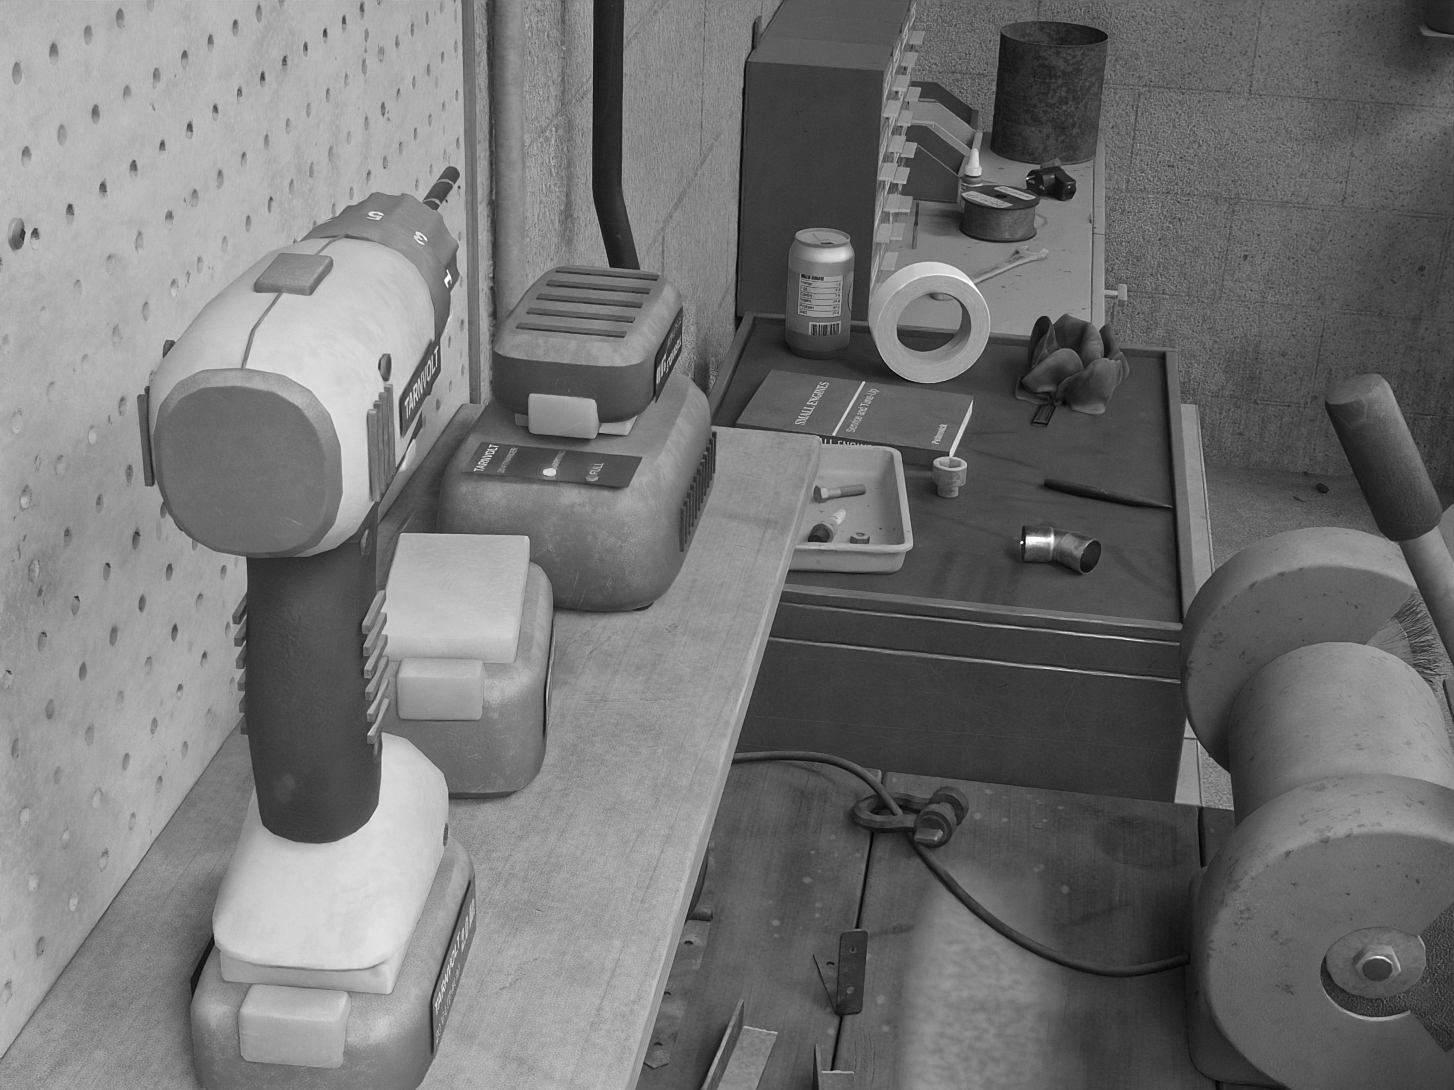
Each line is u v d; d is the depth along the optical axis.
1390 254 4.184
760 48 2.419
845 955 1.347
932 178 2.908
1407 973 1.163
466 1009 0.729
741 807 1.577
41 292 0.678
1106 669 1.720
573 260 1.585
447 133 1.122
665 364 1.021
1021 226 2.775
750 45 2.408
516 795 0.848
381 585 0.885
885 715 1.768
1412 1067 1.173
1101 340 2.155
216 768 0.857
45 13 0.662
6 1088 0.686
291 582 0.627
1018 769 1.771
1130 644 1.707
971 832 1.558
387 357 0.591
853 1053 1.334
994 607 1.717
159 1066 0.698
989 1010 1.375
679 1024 1.350
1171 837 1.561
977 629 1.722
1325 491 4.309
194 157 0.790
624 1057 0.710
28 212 0.664
